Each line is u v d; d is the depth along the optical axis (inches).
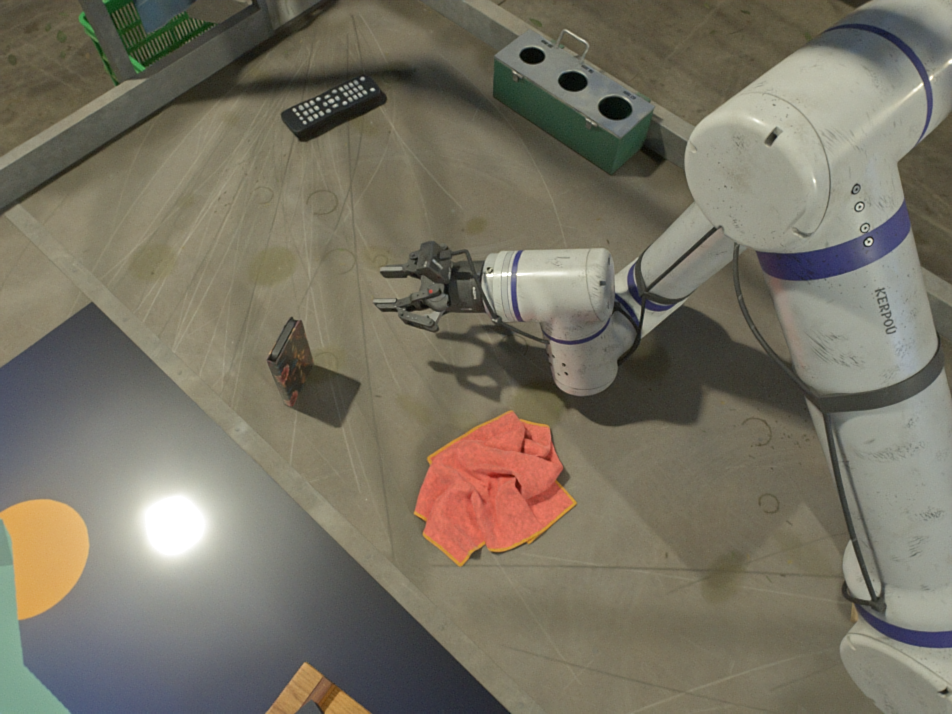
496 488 45.30
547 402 48.30
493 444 45.87
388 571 43.08
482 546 43.90
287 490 45.16
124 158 56.94
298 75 61.50
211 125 58.73
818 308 24.40
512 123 59.58
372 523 44.38
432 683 40.31
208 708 39.49
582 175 57.25
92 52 101.82
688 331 51.03
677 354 50.18
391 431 47.13
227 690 39.91
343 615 41.82
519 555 43.71
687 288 40.68
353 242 53.83
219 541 43.57
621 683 40.63
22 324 50.07
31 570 42.56
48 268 52.18
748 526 44.83
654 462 46.58
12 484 44.86
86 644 40.81
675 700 40.30
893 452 26.44
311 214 54.91
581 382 44.40
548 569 43.37
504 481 44.89
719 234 35.17
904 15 23.10
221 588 42.34
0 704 39.35
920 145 97.45
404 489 45.39
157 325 50.28
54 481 45.00
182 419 47.05
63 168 56.30
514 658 41.09
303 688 38.99
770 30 107.12
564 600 42.59
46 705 39.38
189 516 44.21
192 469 45.55
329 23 64.50
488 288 41.25
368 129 58.91
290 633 41.32
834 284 23.67
